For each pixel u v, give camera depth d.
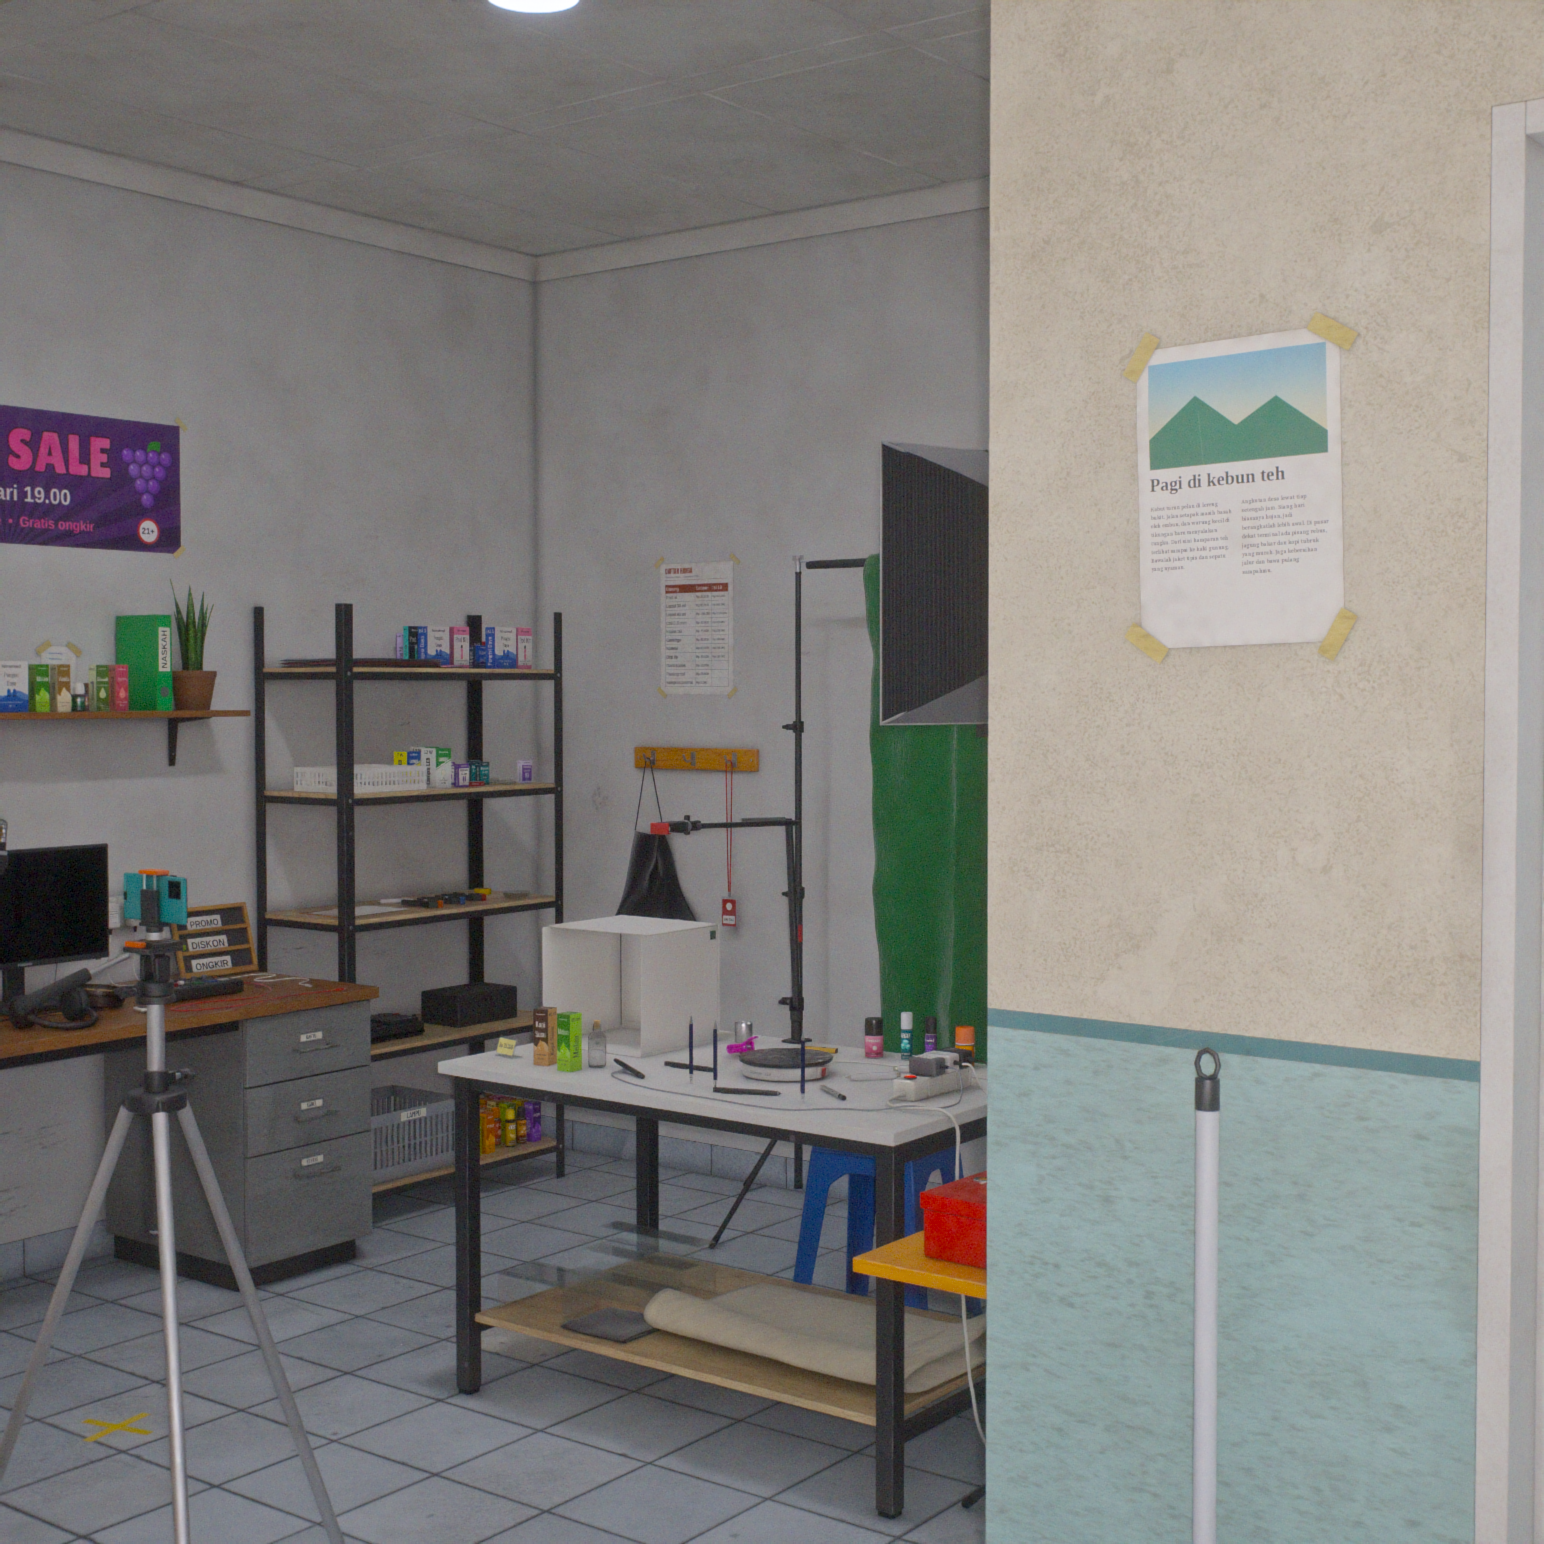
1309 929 1.953
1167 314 2.023
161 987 3.153
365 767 6.193
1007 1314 2.169
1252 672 1.980
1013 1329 2.165
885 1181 3.809
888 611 3.624
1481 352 1.839
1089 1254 2.107
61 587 5.468
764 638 6.349
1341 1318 1.946
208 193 5.792
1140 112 2.034
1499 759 1.840
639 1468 4.082
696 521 6.499
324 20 4.401
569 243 6.608
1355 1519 1.943
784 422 6.278
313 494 6.149
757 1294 4.534
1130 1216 2.078
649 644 6.633
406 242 6.398
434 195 5.964
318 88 4.899
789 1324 4.357
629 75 4.798
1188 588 2.016
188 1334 4.931
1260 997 1.985
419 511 6.493
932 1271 2.449
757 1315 4.409
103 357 5.556
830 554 6.188
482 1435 4.263
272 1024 5.272
